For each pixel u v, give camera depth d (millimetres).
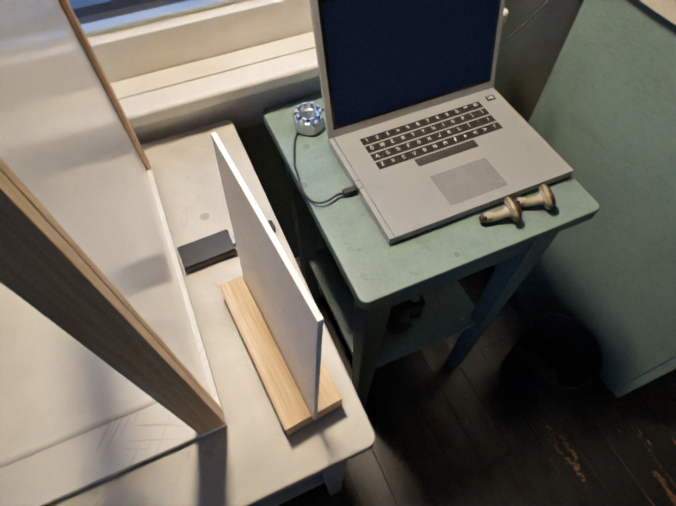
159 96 717
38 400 524
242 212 402
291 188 924
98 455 492
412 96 751
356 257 636
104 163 411
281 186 1036
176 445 497
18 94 251
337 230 661
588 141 966
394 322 1011
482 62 764
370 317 707
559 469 1169
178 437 501
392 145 731
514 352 1189
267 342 537
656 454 1187
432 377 1299
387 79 714
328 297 1104
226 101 742
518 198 668
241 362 555
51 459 490
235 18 738
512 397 1268
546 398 1185
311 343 346
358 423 516
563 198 690
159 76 744
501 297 926
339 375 546
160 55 736
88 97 454
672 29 738
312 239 1083
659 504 1127
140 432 504
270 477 487
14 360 550
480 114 768
